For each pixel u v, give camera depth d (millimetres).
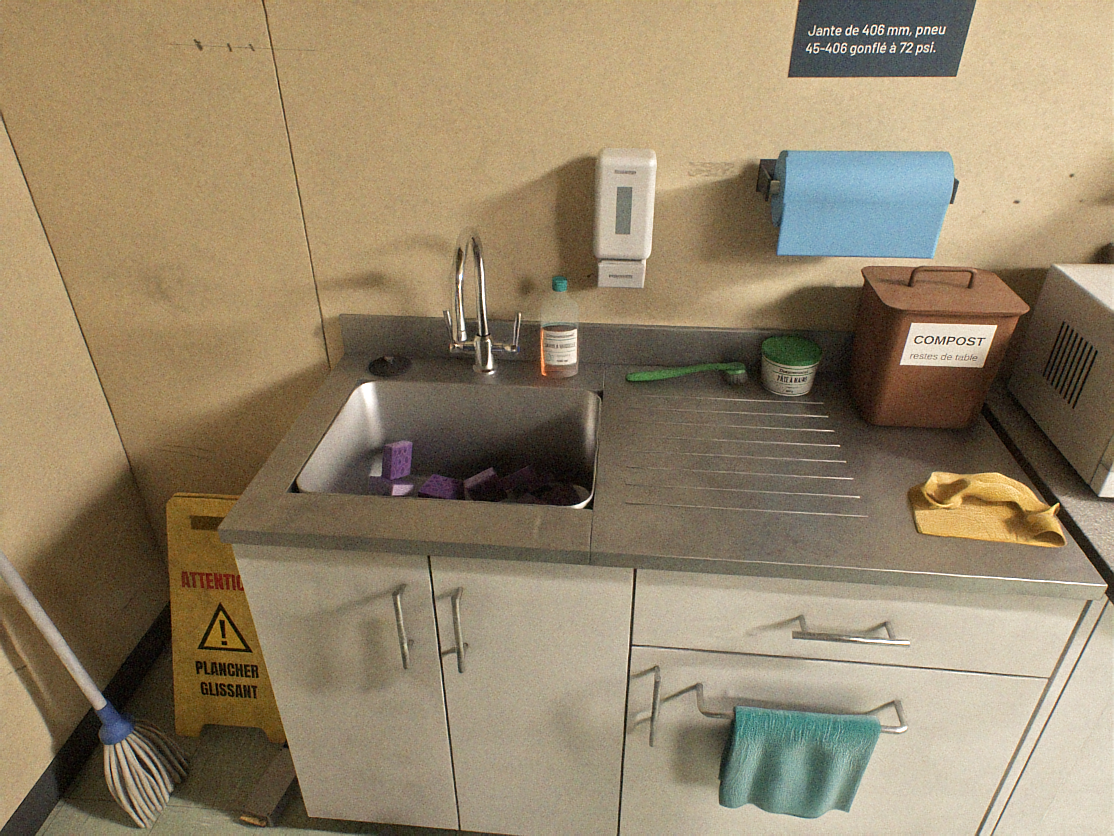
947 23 1298
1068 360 1329
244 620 1810
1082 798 1397
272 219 1594
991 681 1234
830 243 1349
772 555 1140
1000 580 1102
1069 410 1319
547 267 1588
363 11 1374
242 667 1847
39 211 1637
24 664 1664
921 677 1245
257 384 1811
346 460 1528
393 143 1488
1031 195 1426
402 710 1421
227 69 1449
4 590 1599
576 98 1413
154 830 1724
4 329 1565
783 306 1582
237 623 1814
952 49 1316
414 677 1370
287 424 1863
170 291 1705
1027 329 1467
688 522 1206
